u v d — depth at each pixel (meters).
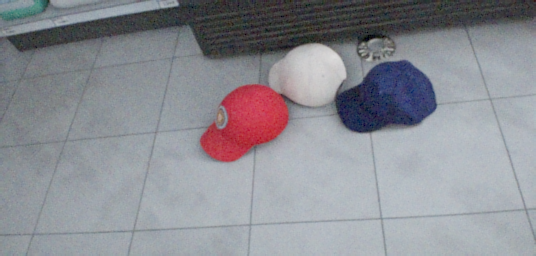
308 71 1.072
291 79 1.097
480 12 1.110
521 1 1.073
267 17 1.153
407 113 0.990
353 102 1.059
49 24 1.428
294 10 1.127
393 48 1.184
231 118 1.024
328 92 1.091
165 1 1.336
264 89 1.059
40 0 1.423
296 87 1.095
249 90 1.045
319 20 1.150
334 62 1.086
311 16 1.141
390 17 1.135
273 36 1.209
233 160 1.083
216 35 1.207
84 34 1.505
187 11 1.145
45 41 1.538
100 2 1.395
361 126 1.043
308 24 1.169
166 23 1.451
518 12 1.106
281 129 1.079
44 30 1.492
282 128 1.081
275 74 1.202
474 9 1.106
